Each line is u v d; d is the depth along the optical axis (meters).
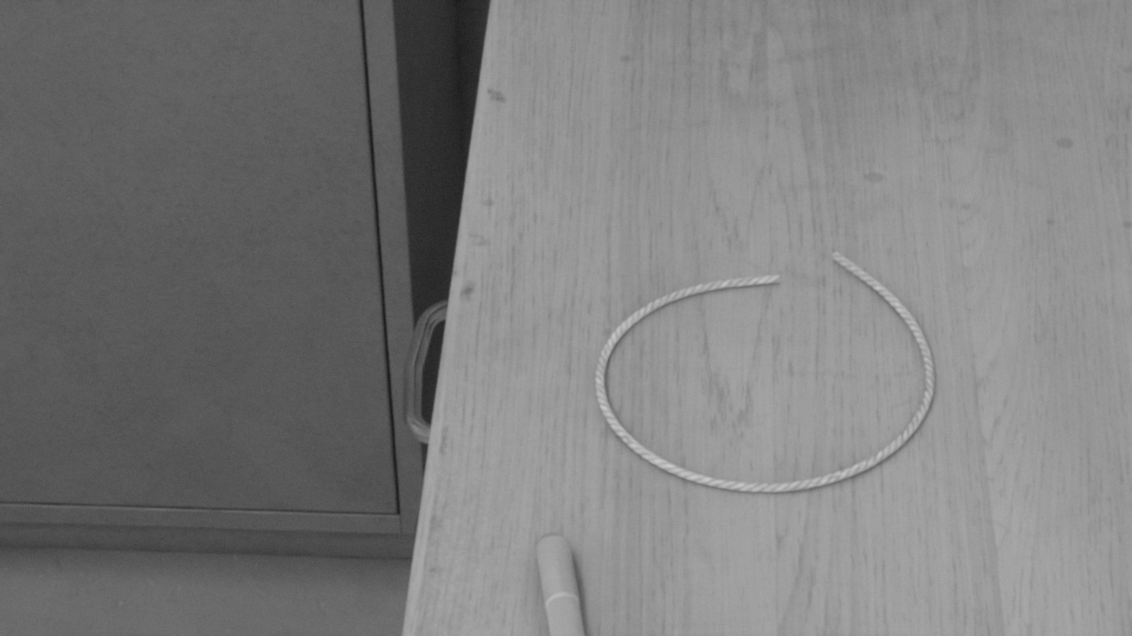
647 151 1.490
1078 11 1.603
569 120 1.515
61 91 1.983
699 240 1.423
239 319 2.128
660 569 1.221
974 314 1.370
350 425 2.201
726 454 1.284
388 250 2.070
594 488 1.266
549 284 1.393
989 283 1.390
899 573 1.218
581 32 1.590
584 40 1.582
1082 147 1.489
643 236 1.426
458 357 1.345
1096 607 1.199
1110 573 1.217
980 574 1.217
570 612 1.178
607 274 1.399
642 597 1.207
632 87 1.542
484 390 1.324
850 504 1.255
